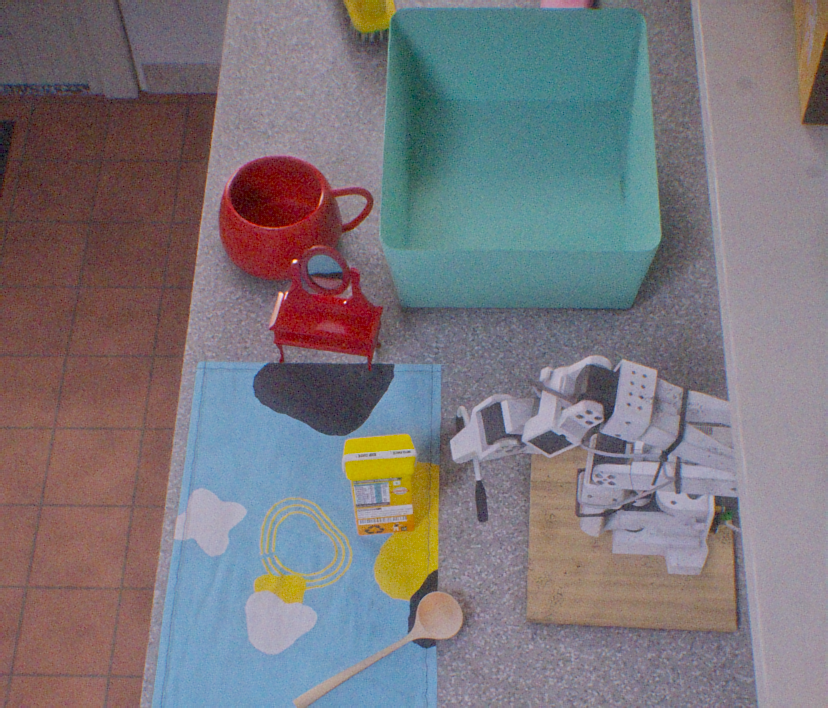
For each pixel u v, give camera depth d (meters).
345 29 1.662
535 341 1.442
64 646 2.290
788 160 0.957
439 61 1.567
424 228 1.512
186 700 1.262
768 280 0.909
